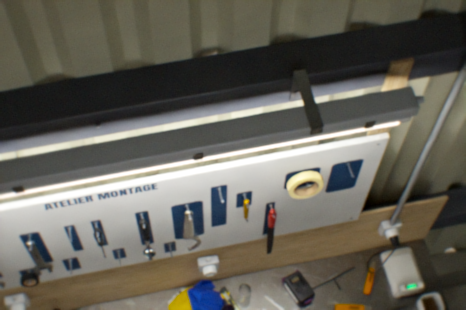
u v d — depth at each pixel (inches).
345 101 77.68
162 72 80.47
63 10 70.89
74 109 78.35
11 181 73.33
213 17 78.97
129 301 125.94
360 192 106.60
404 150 111.95
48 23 74.36
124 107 78.54
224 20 78.60
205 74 80.41
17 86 79.35
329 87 83.48
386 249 130.42
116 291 122.33
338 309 125.05
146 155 74.71
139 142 75.35
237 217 105.15
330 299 126.39
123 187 90.58
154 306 125.60
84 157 74.55
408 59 81.48
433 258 156.85
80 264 107.77
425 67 84.08
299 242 120.59
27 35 74.51
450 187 132.37
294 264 129.07
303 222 111.71
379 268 123.40
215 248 115.37
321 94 84.39
